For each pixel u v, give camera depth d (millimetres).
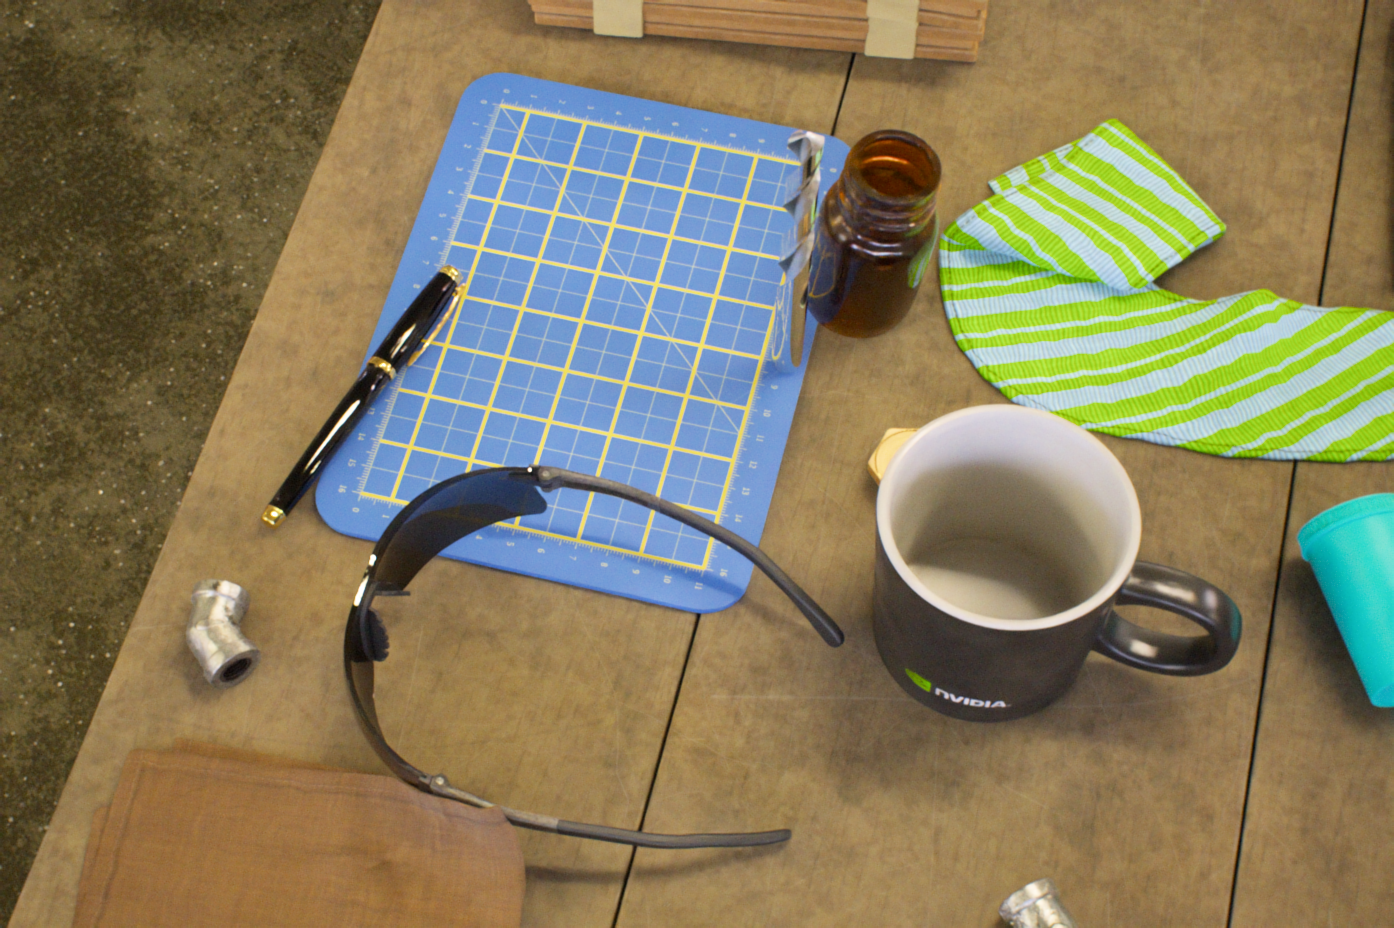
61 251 2035
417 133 1083
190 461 1932
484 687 948
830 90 1092
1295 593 963
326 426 992
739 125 1078
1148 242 1025
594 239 1049
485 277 1040
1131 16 1110
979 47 1102
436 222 1055
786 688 945
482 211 1057
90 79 2125
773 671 949
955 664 892
